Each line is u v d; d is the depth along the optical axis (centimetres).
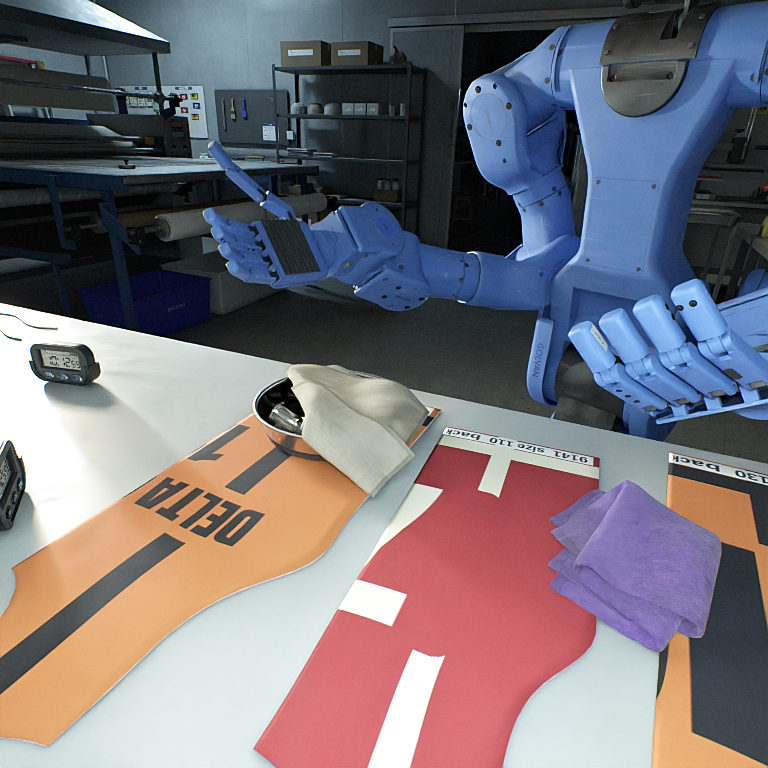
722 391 29.8
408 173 563.3
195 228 282.4
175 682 30.8
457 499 47.2
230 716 29.1
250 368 72.8
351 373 63.4
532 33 890.5
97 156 429.5
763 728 29.2
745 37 55.7
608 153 69.5
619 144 68.1
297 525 43.3
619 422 83.3
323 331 343.7
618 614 35.7
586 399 84.7
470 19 486.3
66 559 39.1
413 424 53.4
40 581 37.1
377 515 45.1
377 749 27.6
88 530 42.1
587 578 37.3
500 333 351.4
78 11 371.1
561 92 71.6
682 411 32.9
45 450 52.6
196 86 627.6
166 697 30.0
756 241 255.0
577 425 60.9
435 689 30.7
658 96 62.2
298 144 598.0
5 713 28.7
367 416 52.1
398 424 52.3
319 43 510.0
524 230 90.3
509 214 954.2
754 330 37.7
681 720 29.6
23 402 61.7
